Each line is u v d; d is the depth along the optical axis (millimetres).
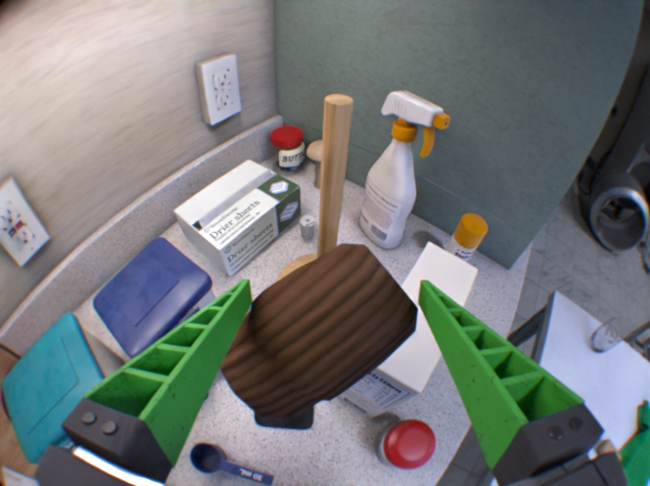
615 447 295
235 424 310
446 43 315
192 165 486
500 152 369
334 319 118
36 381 175
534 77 267
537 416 61
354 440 307
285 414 130
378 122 476
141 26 266
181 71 370
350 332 118
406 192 405
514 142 345
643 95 1363
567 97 250
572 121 264
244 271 458
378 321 120
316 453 294
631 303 1434
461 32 290
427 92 385
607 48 165
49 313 322
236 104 477
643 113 1388
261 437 303
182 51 348
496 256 485
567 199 2185
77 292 369
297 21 421
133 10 238
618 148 1961
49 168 261
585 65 204
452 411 329
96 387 55
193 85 405
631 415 334
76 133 277
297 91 536
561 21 189
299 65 489
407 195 408
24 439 126
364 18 356
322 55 446
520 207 398
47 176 263
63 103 235
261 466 278
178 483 244
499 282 466
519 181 375
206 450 280
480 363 73
